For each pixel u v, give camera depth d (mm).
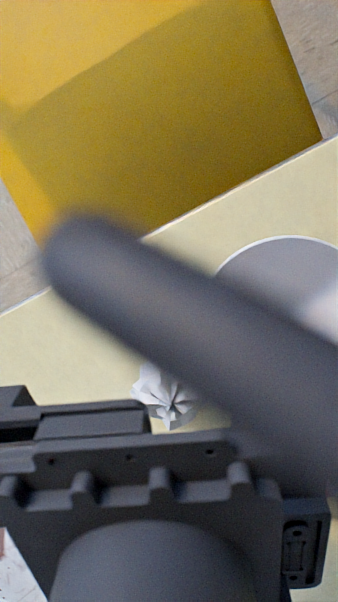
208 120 454
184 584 88
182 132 461
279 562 110
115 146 475
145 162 476
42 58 456
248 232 227
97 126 471
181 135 462
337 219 219
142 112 460
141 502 98
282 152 454
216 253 233
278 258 211
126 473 100
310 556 142
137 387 238
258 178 219
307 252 204
